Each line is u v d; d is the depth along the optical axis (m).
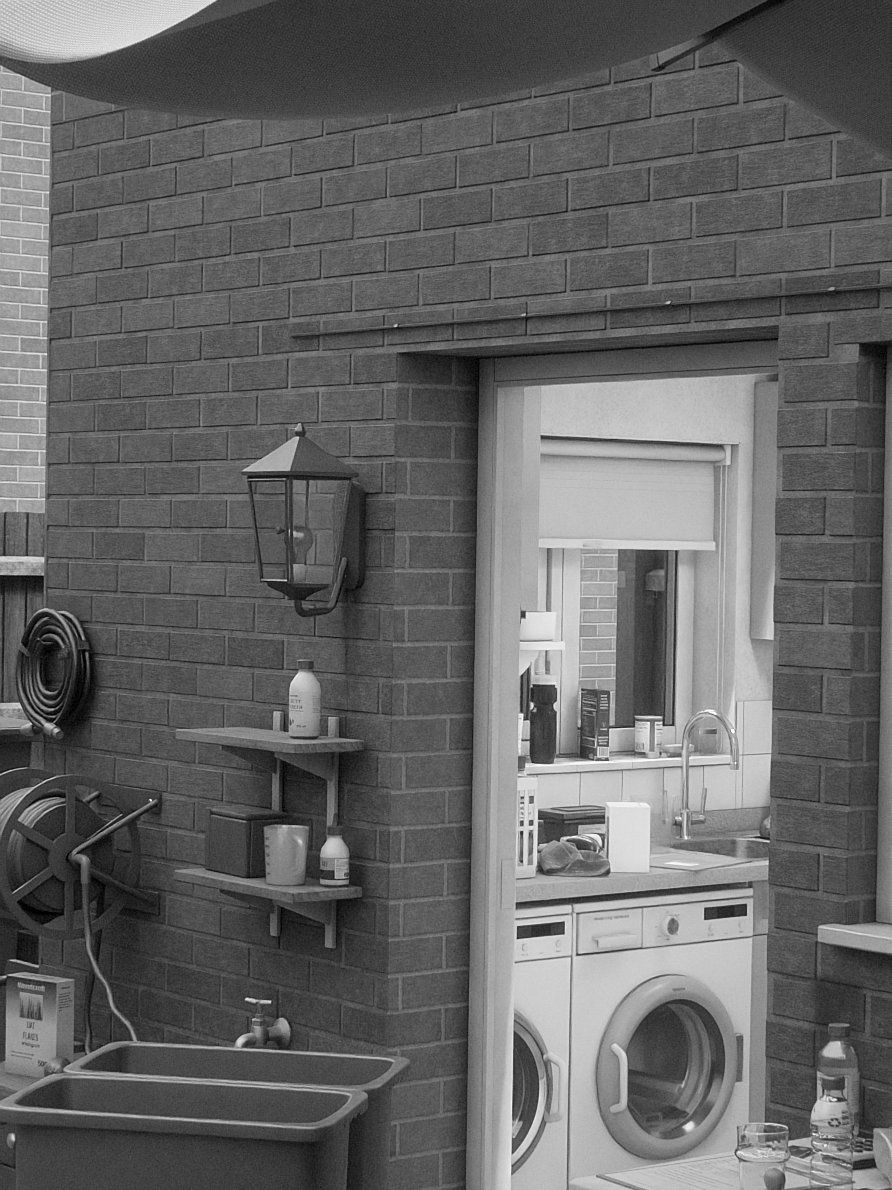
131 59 2.353
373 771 5.590
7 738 10.122
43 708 6.528
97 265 6.436
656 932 6.682
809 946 4.631
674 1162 4.297
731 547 7.680
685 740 7.401
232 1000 5.992
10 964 7.021
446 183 5.405
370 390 5.600
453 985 5.664
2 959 10.195
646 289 4.955
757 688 7.729
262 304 5.903
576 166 5.101
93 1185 3.964
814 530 4.623
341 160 5.679
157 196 6.232
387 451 5.554
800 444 4.649
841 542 4.577
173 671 6.179
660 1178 4.169
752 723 7.713
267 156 5.889
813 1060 4.625
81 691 6.439
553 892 6.437
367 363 5.608
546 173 5.169
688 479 7.638
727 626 7.692
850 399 4.561
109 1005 5.957
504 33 2.468
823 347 4.607
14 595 11.238
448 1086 5.662
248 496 5.950
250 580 5.939
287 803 5.828
